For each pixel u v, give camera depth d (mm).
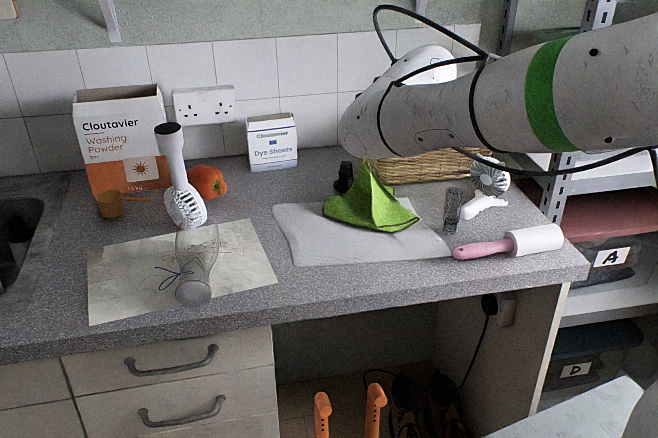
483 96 685
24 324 1032
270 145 1454
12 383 1082
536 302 1350
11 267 1445
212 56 1413
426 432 1903
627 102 549
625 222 1537
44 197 1383
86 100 1356
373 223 1253
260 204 1355
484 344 1669
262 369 1193
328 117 1557
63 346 1011
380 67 1512
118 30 1342
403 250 1196
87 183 1441
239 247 1214
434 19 1480
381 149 879
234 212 1327
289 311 1072
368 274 1138
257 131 1426
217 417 1241
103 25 1335
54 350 1011
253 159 1462
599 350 1747
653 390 696
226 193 1397
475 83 703
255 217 1310
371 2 1426
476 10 1490
